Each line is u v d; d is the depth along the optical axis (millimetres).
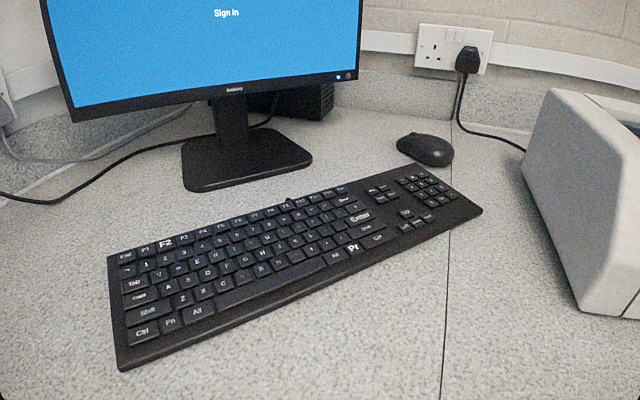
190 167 503
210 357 256
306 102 685
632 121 362
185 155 538
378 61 731
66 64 364
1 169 420
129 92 418
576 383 230
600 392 219
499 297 309
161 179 494
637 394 207
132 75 410
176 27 408
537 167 446
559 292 312
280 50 491
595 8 527
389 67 730
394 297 311
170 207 432
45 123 475
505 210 435
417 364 253
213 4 415
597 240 273
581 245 299
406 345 268
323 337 274
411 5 648
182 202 442
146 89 427
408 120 727
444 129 684
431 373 246
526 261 351
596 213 282
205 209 429
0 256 338
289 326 283
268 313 294
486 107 683
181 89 450
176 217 413
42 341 254
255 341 270
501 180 504
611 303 269
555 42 587
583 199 310
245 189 472
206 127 678
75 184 480
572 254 314
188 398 226
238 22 442
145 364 247
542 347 261
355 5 511
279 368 250
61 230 385
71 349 251
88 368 239
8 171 431
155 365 247
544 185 413
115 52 387
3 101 367
